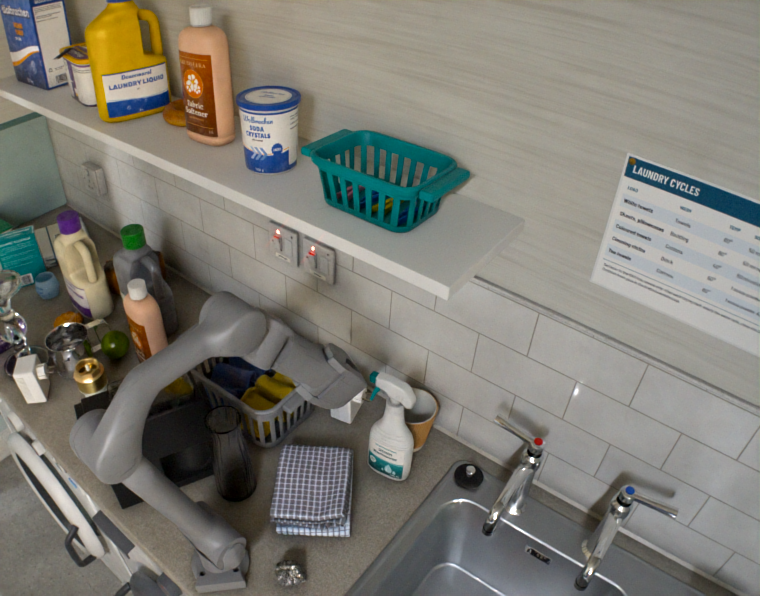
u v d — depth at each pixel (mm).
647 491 1002
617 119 743
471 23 801
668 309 826
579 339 944
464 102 875
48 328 1464
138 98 1163
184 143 1086
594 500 1097
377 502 1125
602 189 806
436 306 1111
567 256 896
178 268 1674
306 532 1043
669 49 656
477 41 810
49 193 1922
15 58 1374
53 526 1945
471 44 818
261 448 1212
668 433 917
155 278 1359
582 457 1063
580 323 935
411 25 861
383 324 1230
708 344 811
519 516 1107
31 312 1510
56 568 1820
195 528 851
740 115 641
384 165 1034
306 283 1325
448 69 862
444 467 1199
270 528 1065
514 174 884
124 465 645
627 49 688
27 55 1327
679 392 869
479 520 1145
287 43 1027
